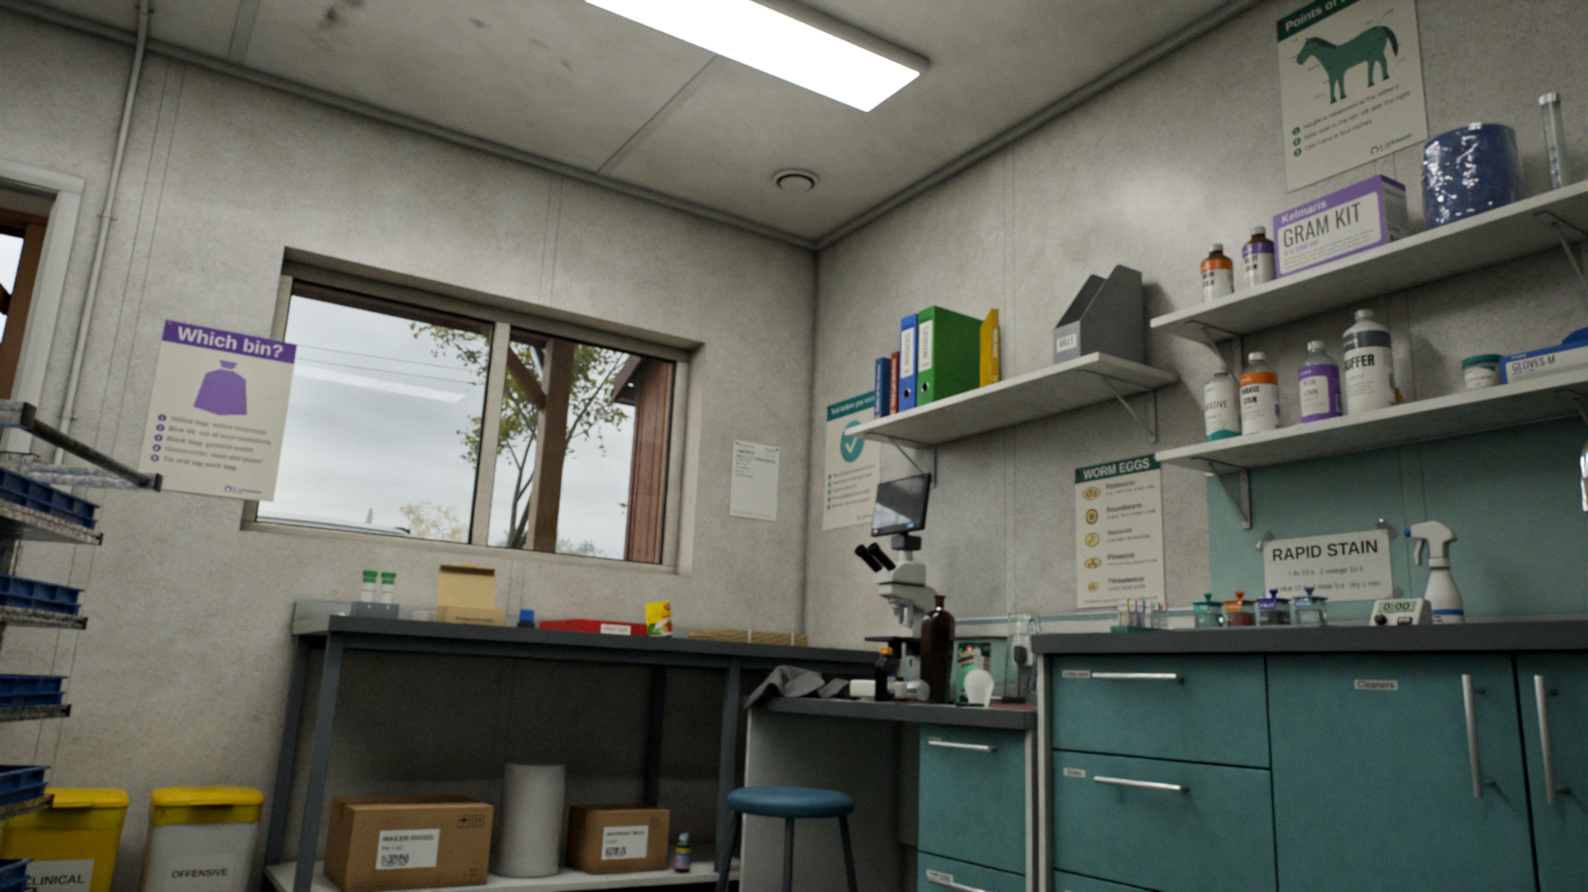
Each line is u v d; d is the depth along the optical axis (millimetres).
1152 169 3041
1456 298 2272
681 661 3248
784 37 3026
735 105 3479
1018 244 3471
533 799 3039
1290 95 2692
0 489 1955
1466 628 1574
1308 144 2627
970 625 3355
